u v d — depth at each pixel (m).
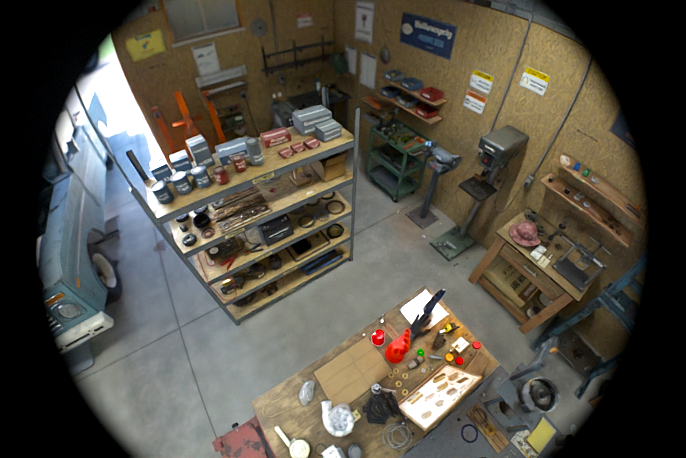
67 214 2.161
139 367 2.444
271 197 2.118
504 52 2.141
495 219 3.071
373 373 1.693
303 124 1.961
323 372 1.698
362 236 3.528
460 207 3.466
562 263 2.182
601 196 1.972
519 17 1.902
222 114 3.694
